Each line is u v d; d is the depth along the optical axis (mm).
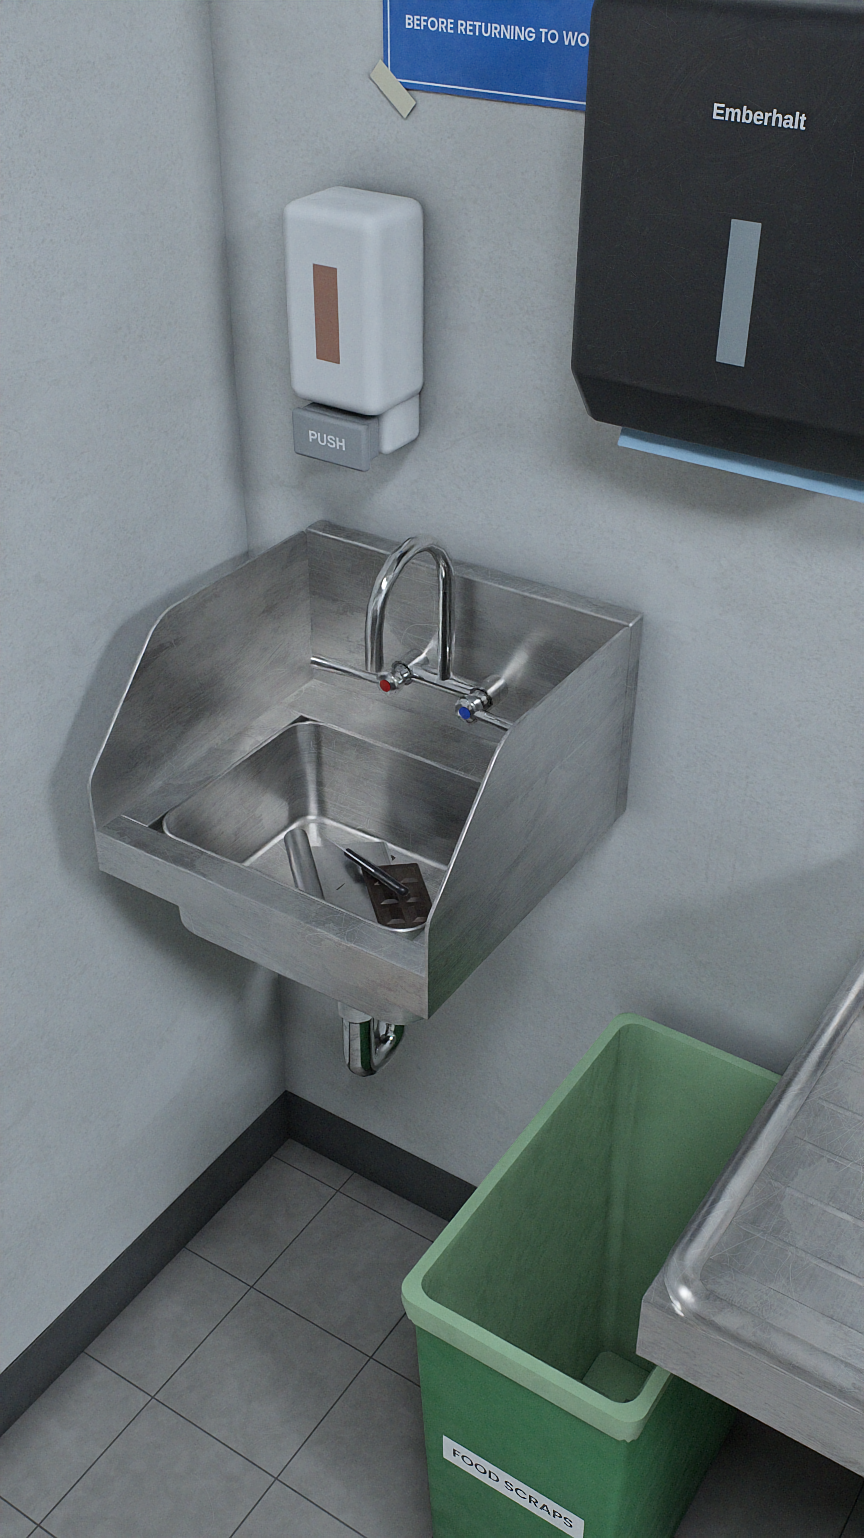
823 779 1482
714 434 1256
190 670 1567
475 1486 1545
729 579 1435
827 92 1058
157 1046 1939
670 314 1200
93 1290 1986
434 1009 1372
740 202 1128
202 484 1668
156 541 1633
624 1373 1983
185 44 1447
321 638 1731
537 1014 1876
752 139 1101
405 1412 1941
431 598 1611
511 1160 1556
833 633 1401
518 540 1550
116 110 1401
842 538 1352
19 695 1530
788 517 1371
